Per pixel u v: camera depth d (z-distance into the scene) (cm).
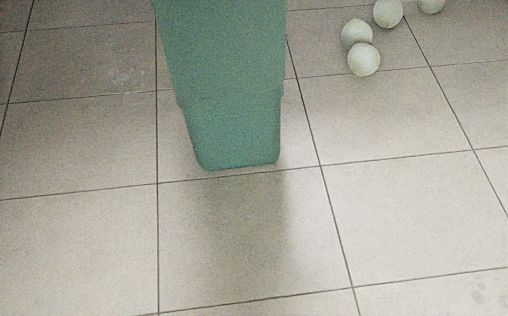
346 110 133.4
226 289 101.4
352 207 114.2
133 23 155.7
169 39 91.3
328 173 120.2
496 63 146.2
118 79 139.8
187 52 94.4
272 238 108.9
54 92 136.2
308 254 106.6
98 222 110.8
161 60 145.0
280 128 116.4
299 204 114.5
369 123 130.6
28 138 125.8
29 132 127.1
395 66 144.8
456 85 140.0
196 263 104.9
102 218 111.5
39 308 98.4
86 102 134.0
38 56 145.4
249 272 103.8
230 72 100.1
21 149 123.6
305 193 116.4
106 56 145.8
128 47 148.5
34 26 154.1
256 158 118.5
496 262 106.0
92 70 142.0
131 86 138.1
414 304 99.9
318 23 157.0
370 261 105.8
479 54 148.6
